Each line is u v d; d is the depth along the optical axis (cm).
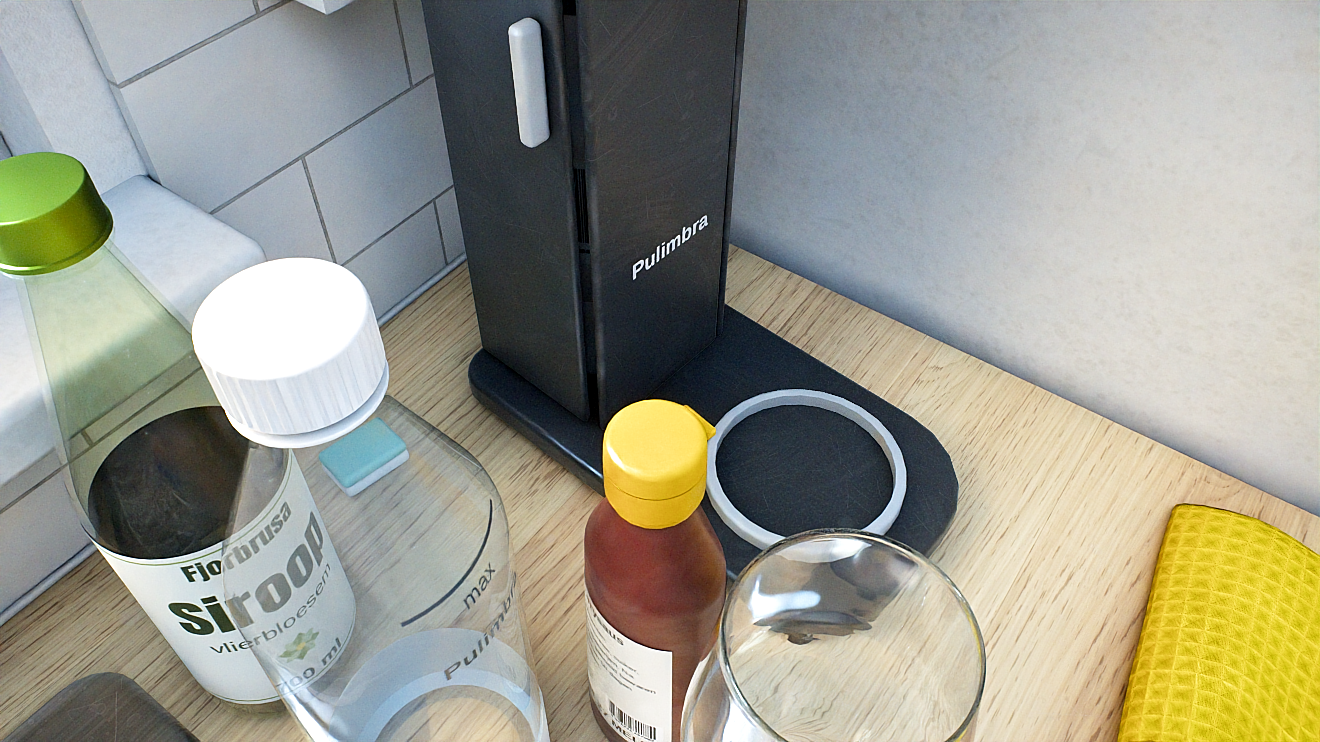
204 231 41.5
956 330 60.2
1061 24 45.4
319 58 48.1
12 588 47.0
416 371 57.8
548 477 52.9
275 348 22.2
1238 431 52.9
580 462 51.0
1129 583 49.0
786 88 56.7
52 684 45.1
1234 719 41.6
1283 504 52.2
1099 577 49.2
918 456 51.3
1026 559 49.9
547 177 41.0
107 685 44.7
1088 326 54.4
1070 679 45.7
